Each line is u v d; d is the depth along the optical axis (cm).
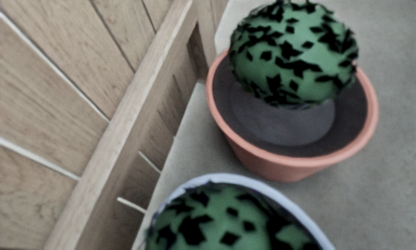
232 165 70.6
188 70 76.1
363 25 81.6
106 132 44.4
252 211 23.9
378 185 58.0
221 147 74.3
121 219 55.9
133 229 62.2
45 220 36.1
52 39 31.7
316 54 33.5
